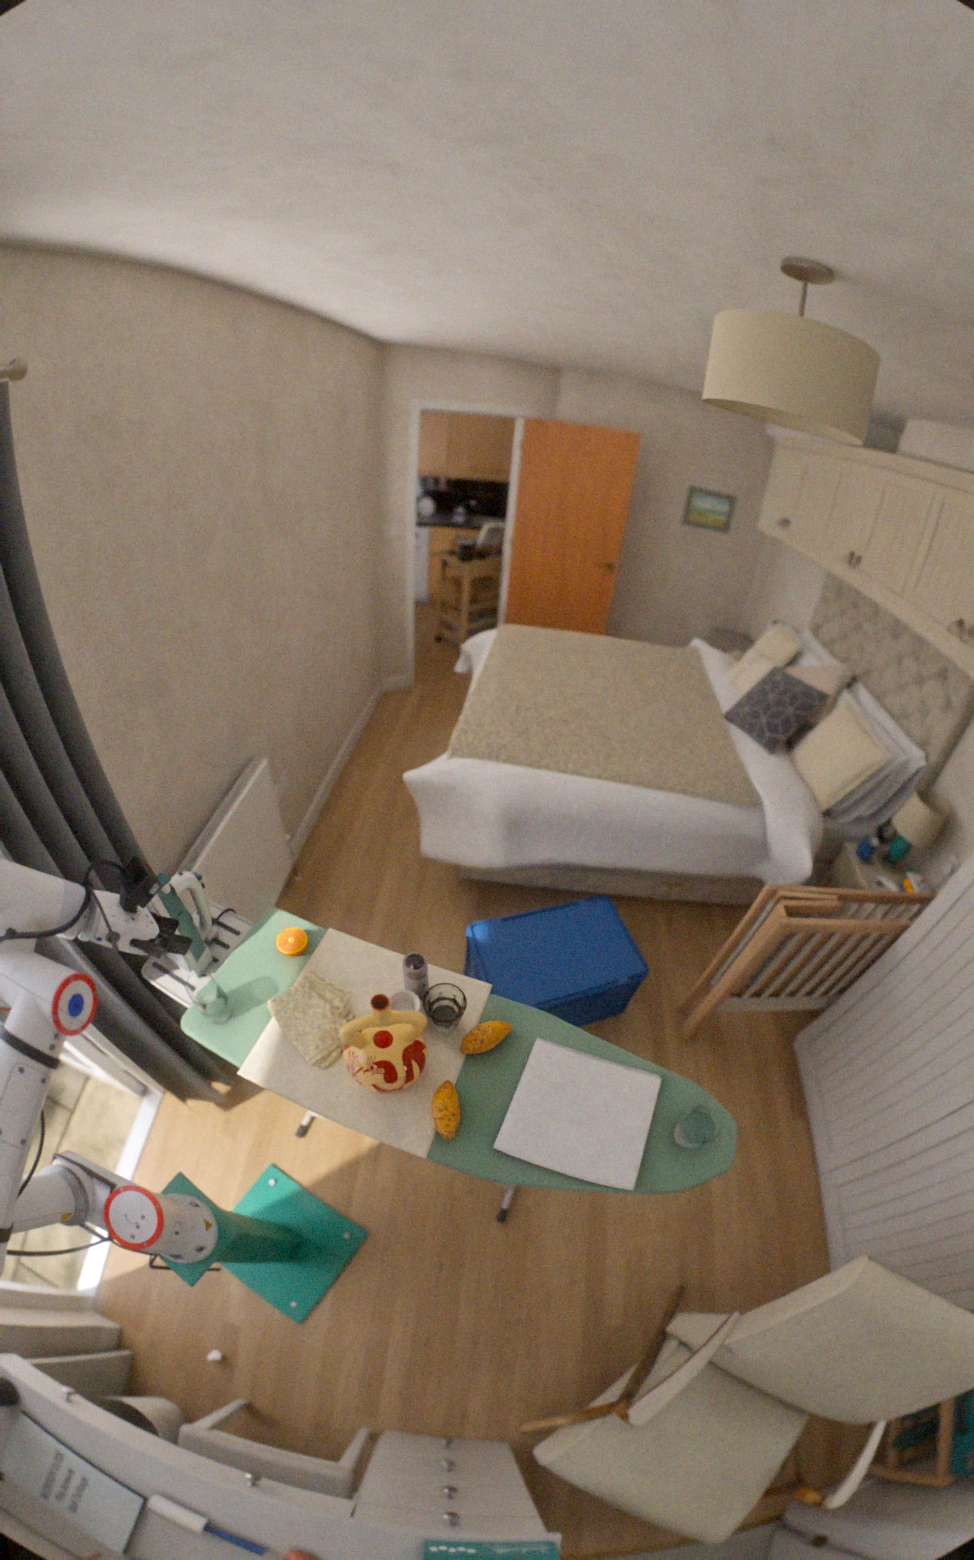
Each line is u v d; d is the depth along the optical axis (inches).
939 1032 39.96
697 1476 14.58
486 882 95.73
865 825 79.85
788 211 15.71
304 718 93.42
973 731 61.61
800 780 81.34
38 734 28.38
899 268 16.48
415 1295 41.18
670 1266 44.39
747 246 22.70
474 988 41.33
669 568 147.74
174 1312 32.61
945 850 65.89
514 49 6.39
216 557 55.39
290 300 48.65
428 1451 21.63
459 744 83.58
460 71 8.04
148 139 8.46
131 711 45.09
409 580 131.56
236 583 61.47
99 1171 22.18
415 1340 36.30
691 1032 69.56
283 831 81.97
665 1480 14.83
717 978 66.86
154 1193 22.14
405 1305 39.97
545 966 68.51
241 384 49.00
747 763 86.66
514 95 9.90
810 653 101.41
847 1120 50.14
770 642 107.85
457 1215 50.26
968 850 60.45
